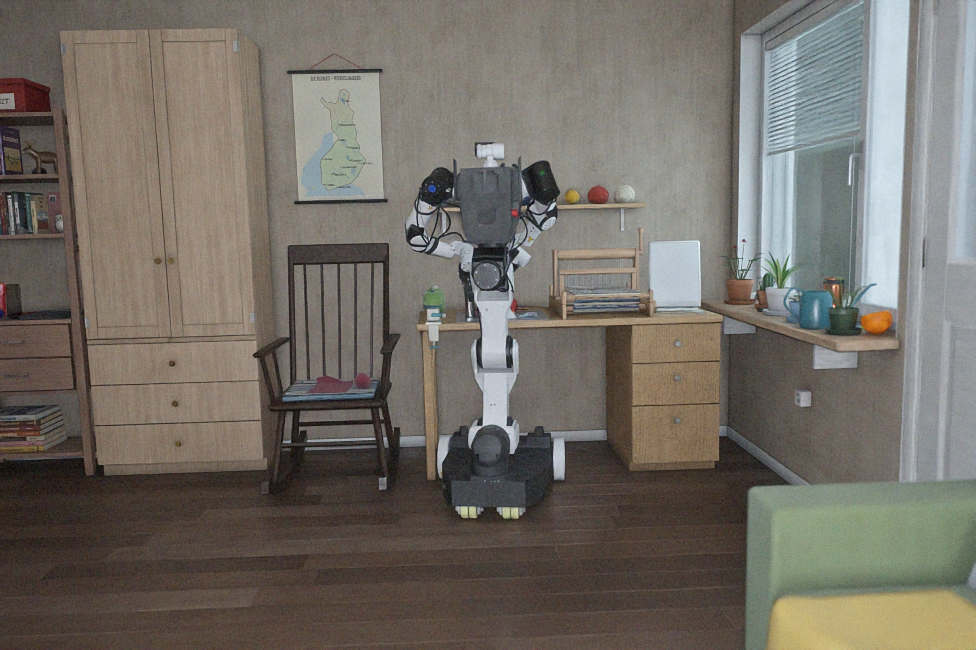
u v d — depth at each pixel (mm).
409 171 4080
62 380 3821
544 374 4238
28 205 3756
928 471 2502
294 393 3448
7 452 3897
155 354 3751
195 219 3686
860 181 2963
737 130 4034
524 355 4221
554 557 2782
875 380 2770
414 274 4147
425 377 3606
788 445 3521
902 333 2593
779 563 1553
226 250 3709
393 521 3166
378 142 4053
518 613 2383
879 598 1489
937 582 1569
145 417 3786
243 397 3791
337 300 4149
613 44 4038
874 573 1562
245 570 2739
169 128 3631
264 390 3888
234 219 3692
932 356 2463
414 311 4171
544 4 4002
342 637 2268
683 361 3615
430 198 3260
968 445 2307
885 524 1552
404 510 3287
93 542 3027
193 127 3634
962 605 1455
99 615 2438
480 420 3381
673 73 4067
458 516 3203
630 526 3049
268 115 4021
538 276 4172
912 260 2528
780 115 3776
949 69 2338
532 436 3596
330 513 3274
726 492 3408
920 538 1557
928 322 2479
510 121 4067
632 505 3278
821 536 1550
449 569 2704
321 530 3090
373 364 4198
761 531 1605
